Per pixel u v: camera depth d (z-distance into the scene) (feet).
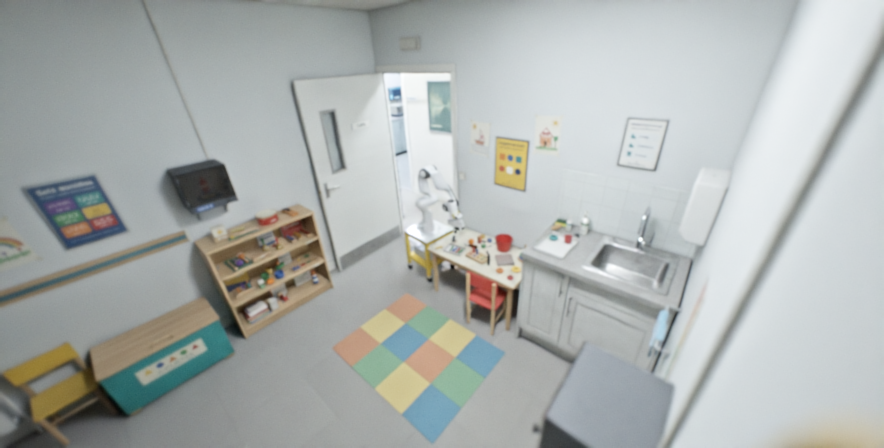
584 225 7.894
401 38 9.847
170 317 8.252
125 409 7.231
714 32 5.430
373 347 8.842
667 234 7.085
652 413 2.721
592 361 3.198
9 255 6.222
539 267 7.426
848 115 1.125
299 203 10.496
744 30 5.196
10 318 6.461
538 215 9.153
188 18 7.220
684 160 6.392
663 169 6.689
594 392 2.909
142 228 7.638
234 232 8.798
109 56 6.486
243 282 9.543
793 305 1.043
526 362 8.229
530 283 7.799
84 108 6.427
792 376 0.881
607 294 6.563
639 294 6.015
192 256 8.592
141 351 7.295
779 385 0.937
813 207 1.182
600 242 7.659
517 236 9.957
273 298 9.946
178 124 7.605
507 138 8.807
